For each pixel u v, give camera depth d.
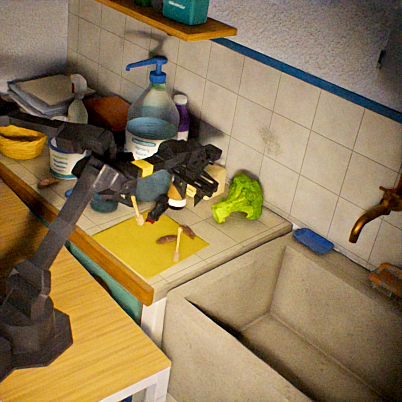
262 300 1.957
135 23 2.301
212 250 1.816
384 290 1.762
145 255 1.745
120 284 1.742
